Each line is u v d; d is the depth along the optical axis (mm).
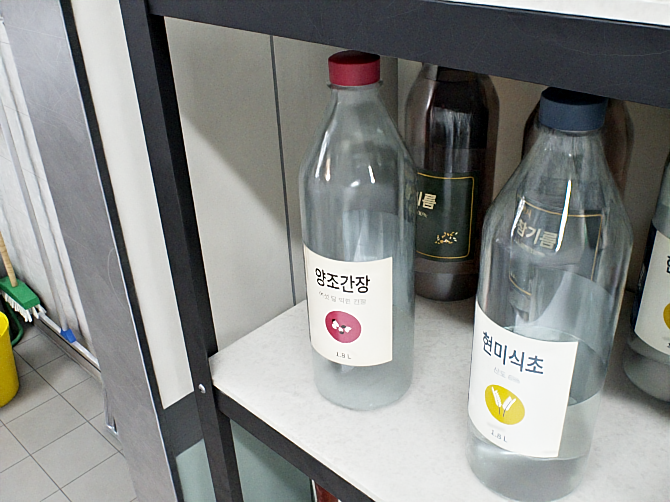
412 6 328
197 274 651
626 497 522
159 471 837
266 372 672
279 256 836
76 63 565
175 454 814
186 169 601
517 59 300
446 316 741
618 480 537
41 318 2390
